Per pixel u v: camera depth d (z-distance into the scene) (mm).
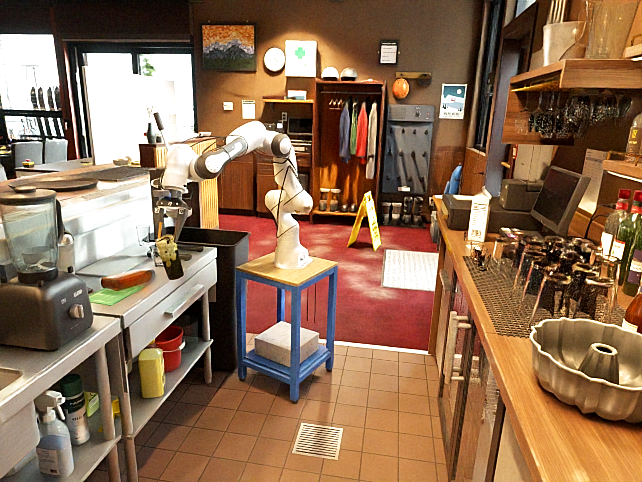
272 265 2301
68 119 6672
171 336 2153
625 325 987
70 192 1886
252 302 3439
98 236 1976
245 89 6137
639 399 749
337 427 2099
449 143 5882
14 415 1102
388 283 3897
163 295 1732
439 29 5539
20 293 1216
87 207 1727
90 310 1368
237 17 5901
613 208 1780
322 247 4903
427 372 2573
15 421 1106
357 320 3194
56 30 6248
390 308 3410
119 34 6160
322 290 3715
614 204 1777
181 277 1873
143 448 1932
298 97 5894
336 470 1846
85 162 5026
